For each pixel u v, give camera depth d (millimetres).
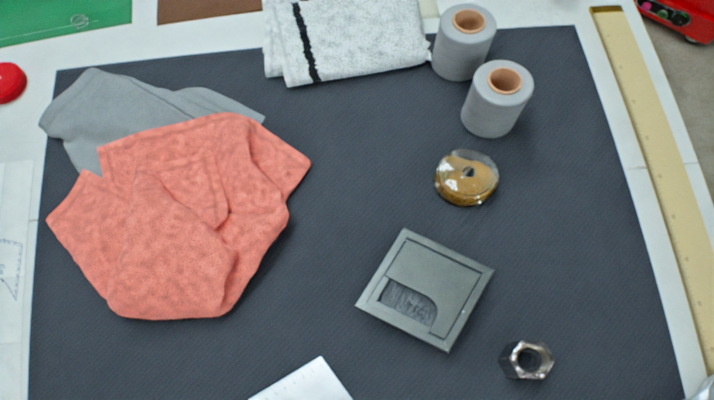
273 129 615
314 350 526
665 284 540
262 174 557
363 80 636
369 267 555
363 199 582
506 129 588
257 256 527
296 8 638
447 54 587
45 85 649
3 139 623
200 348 529
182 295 508
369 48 616
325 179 591
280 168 587
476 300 506
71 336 534
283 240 567
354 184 588
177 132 594
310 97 629
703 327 516
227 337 532
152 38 669
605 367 511
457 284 512
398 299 519
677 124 607
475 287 511
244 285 527
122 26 678
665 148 589
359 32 621
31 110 636
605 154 593
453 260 524
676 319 527
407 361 520
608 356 515
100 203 565
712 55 1692
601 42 651
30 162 609
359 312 538
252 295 547
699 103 1626
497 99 530
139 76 646
